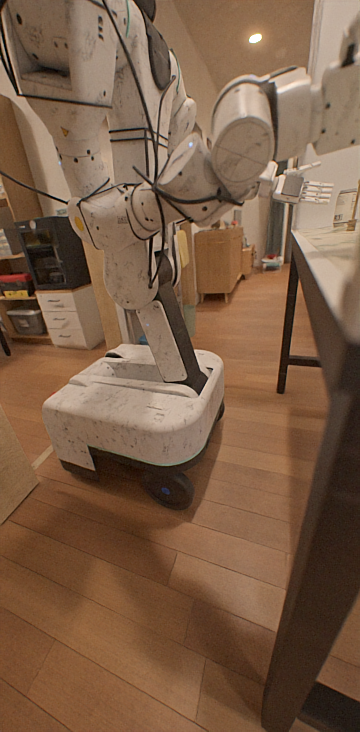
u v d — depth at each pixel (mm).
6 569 757
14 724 508
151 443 717
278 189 825
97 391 876
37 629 631
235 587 663
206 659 558
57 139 465
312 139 311
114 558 753
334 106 287
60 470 1067
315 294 213
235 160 325
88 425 800
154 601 655
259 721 482
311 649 265
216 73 2928
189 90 2387
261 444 1078
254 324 2345
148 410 752
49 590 699
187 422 703
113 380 924
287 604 282
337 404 154
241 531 782
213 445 1101
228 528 794
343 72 263
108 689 535
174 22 1973
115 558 752
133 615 635
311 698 368
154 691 526
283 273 4365
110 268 679
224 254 2814
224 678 532
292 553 717
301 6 2132
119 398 824
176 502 834
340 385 119
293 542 741
